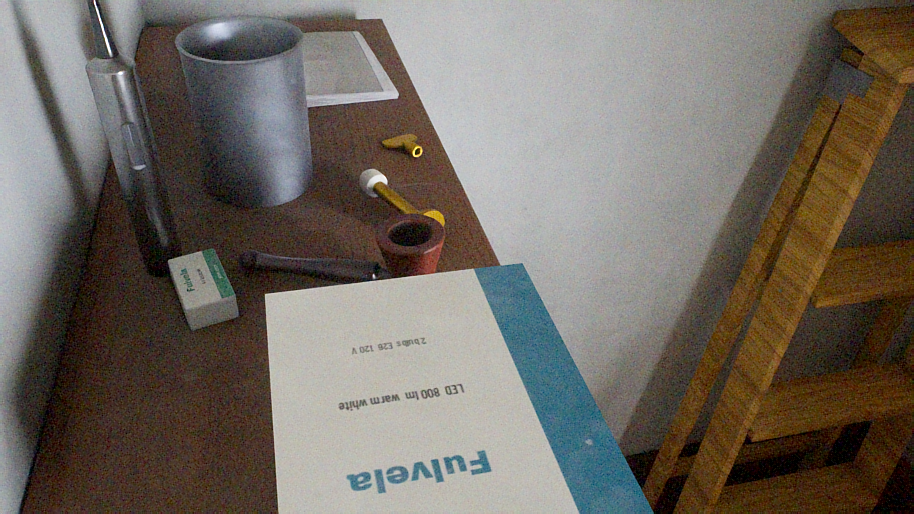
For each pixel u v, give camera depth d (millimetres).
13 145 319
